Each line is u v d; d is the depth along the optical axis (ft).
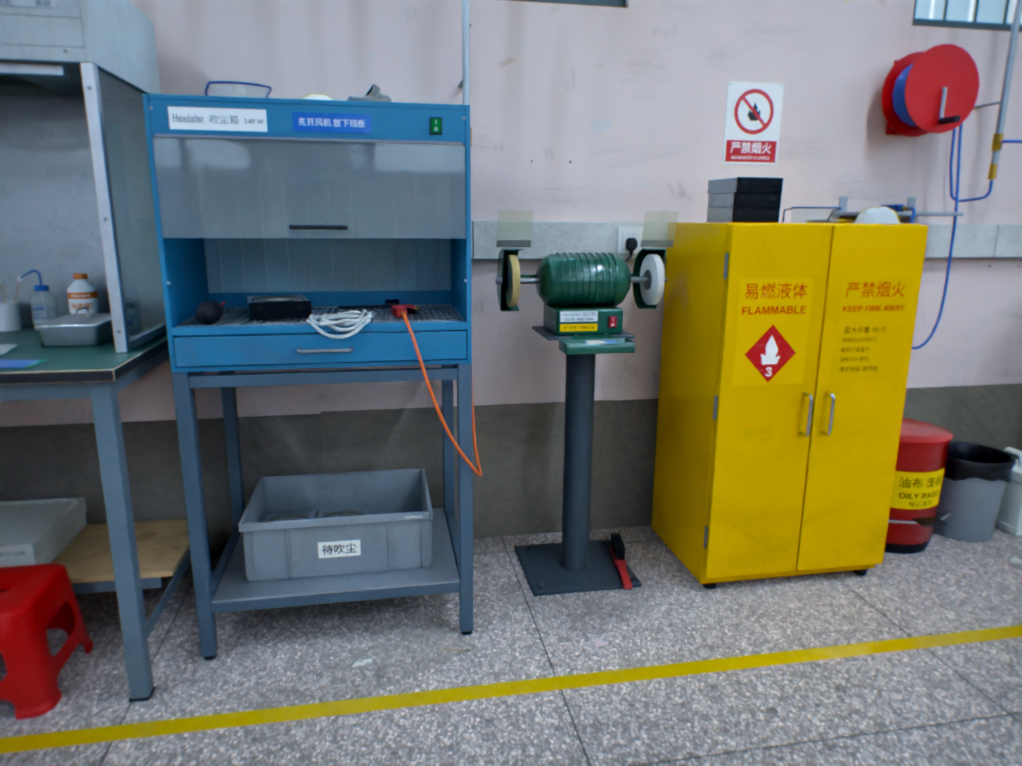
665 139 7.602
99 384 4.860
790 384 6.654
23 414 7.065
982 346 8.910
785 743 5.028
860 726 5.202
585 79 7.313
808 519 7.030
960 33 7.930
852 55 7.764
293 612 6.659
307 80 6.848
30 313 6.567
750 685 5.654
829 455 6.907
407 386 7.702
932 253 8.319
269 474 7.631
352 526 6.189
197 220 6.132
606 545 7.984
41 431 7.117
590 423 7.104
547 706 5.395
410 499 7.369
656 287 6.790
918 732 5.145
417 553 6.356
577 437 7.089
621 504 8.478
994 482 7.982
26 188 6.333
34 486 7.224
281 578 6.181
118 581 5.189
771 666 5.897
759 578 7.207
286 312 5.780
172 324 5.294
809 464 6.890
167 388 7.257
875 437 6.955
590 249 7.571
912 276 6.629
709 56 7.487
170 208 5.347
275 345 5.423
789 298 6.451
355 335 5.515
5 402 7.010
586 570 7.412
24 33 4.754
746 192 6.586
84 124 6.302
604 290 6.687
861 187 8.132
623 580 7.109
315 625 6.449
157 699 5.445
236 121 5.041
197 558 5.708
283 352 5.446
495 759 4.862
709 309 6.686
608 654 6.046
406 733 5.102
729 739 5.063
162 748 4.943
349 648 6.107
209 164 6.196
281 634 6.306
